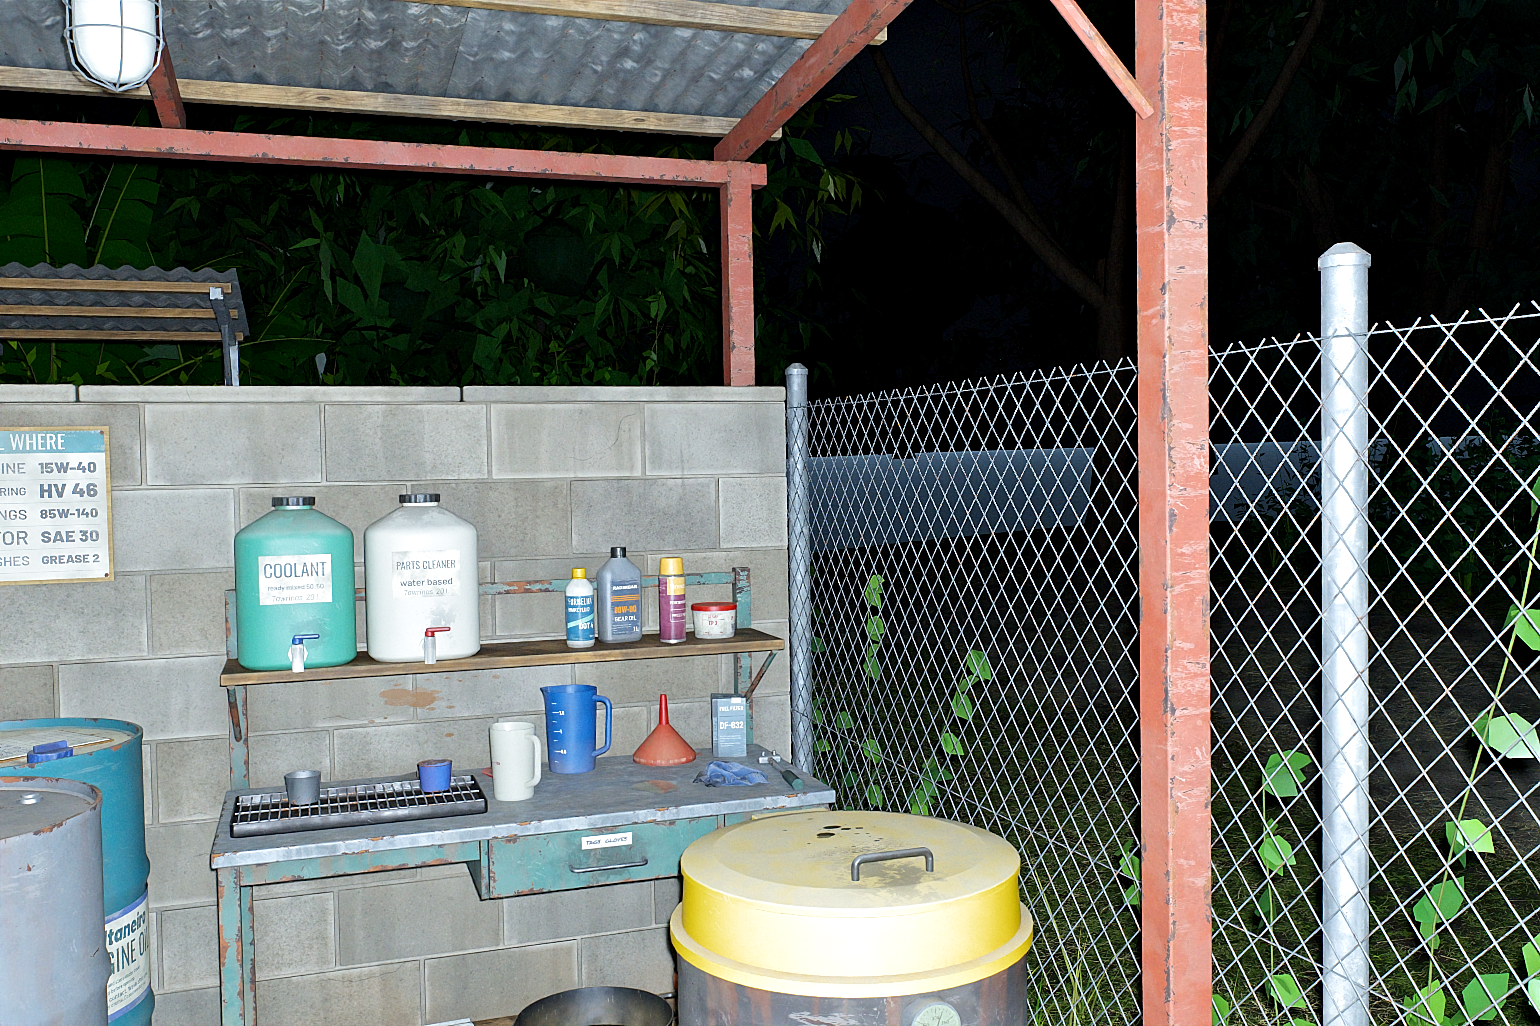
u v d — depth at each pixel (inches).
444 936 134.83
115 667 124.25
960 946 76.39
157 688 125.47
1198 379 72.43
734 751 135.78
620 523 139.54
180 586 125.97
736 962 77.10
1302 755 82.08
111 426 123.63
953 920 76.24
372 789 121.69
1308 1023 80.79
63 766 102.65
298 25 117.35
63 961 83.98
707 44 125.77
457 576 121.76
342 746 131.11
